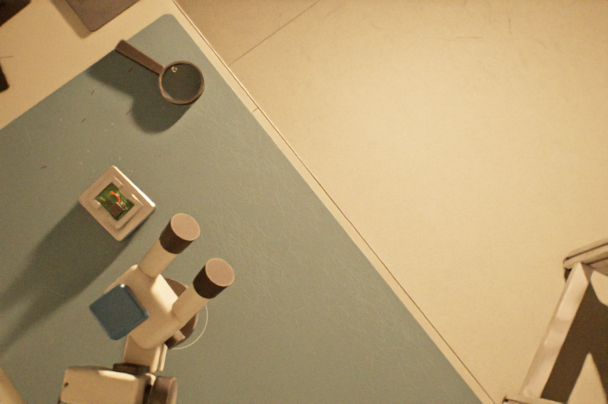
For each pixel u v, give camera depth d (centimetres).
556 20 200.1
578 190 192.5
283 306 113.1
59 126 118.3
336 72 198.8
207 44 120.5
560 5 200.8
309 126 196.5
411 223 191.9
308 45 200.1
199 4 202.6
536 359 172.9
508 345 186.5
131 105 118.7
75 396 84.8
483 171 193.8
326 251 114.4
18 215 116.1
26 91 119.6
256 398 111.0
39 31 121.2
